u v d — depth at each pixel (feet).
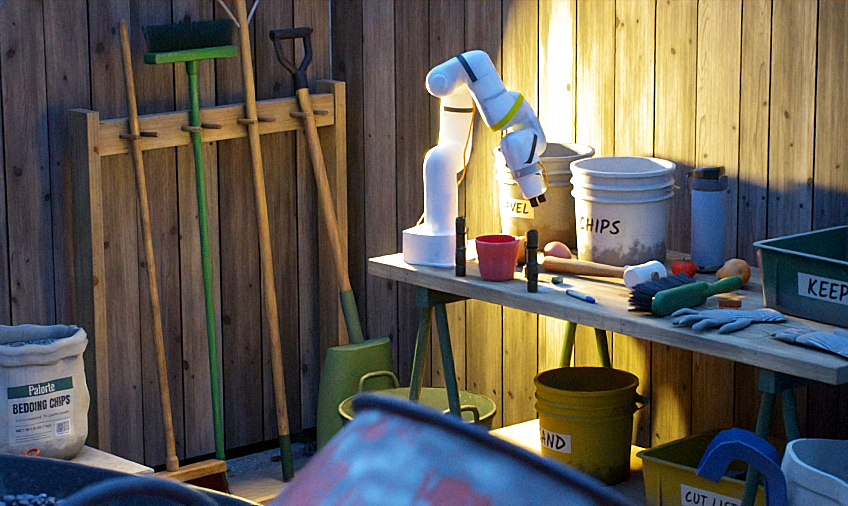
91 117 20.914
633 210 19.022
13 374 19.967
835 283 17.187
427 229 19.437
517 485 7.950
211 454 23.461
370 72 22.753
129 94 21.122
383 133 22.738
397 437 8.129
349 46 22.930
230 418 23.020
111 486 9.315
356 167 23.111
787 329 17.043
